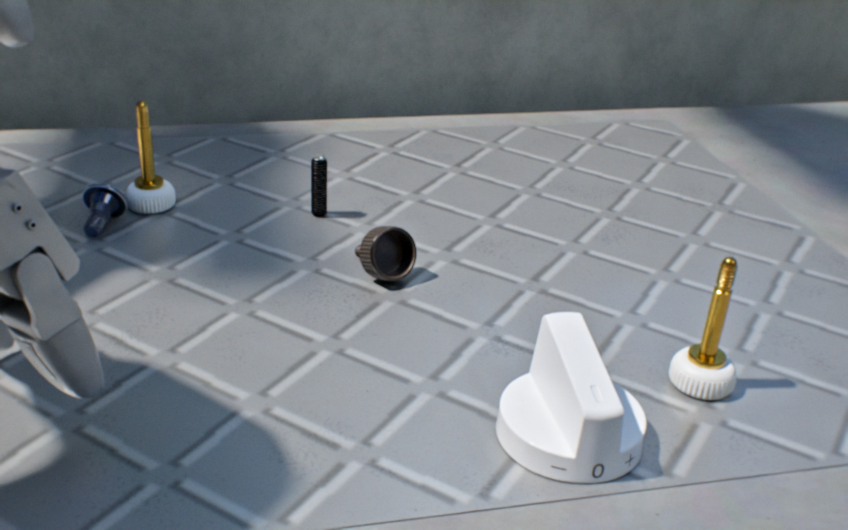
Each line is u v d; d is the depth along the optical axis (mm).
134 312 377
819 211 492
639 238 454
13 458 299
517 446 306
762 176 529
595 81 641
